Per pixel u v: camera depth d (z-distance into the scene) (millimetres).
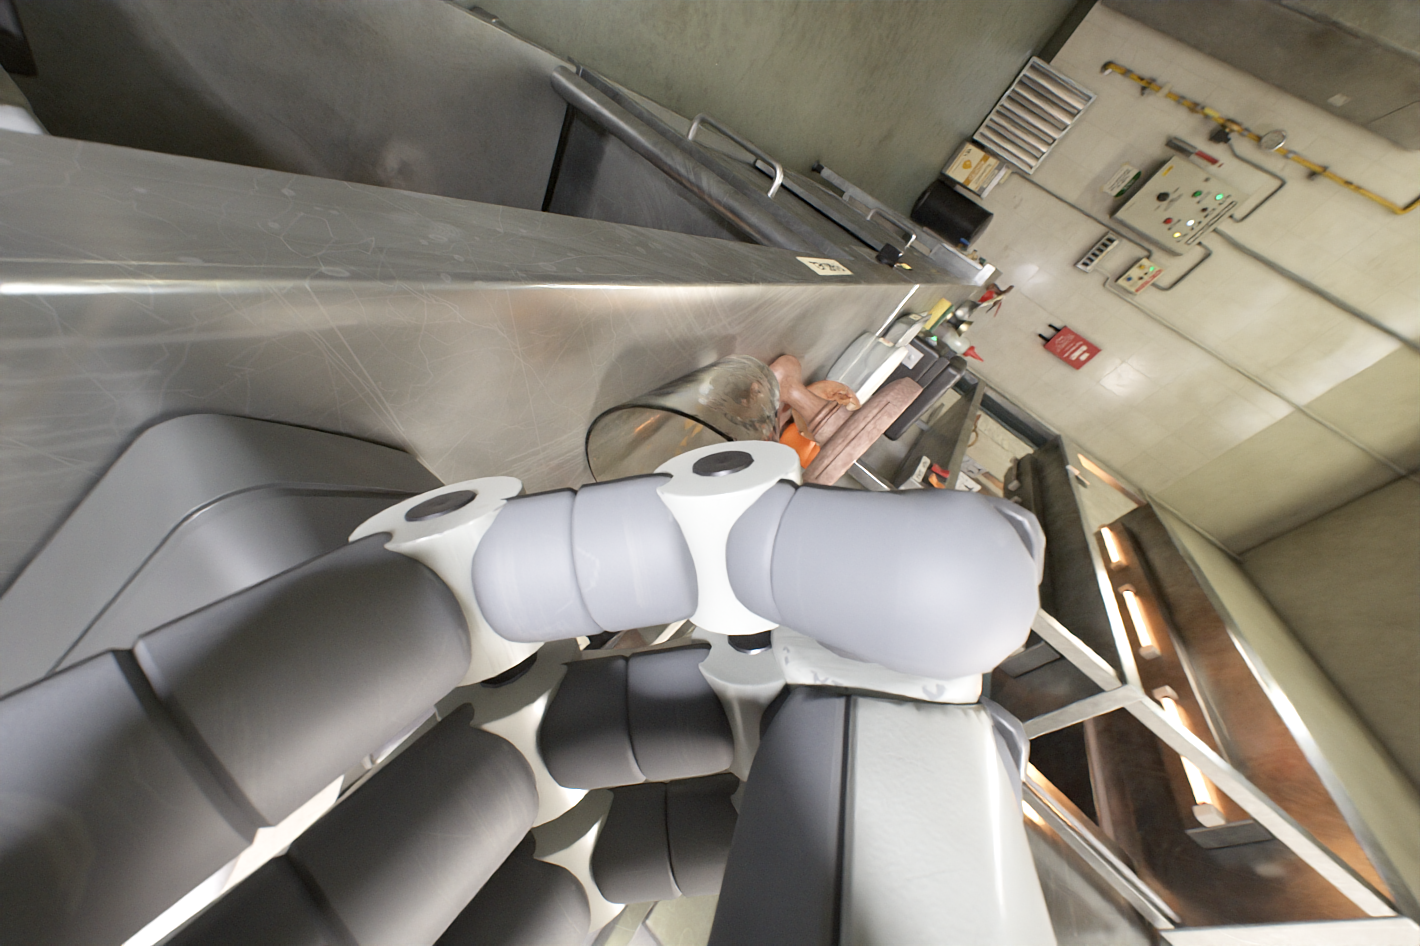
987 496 51
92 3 392
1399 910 558
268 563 72
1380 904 561
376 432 117
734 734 69
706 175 626
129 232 71
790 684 63
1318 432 2923
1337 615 2496
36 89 401
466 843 58
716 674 67
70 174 74
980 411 2893
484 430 149
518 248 130
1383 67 2080
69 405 70
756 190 685
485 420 145
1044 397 3642
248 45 469
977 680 58
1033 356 3597
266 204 92
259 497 77
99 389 71
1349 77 2238
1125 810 905
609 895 78
